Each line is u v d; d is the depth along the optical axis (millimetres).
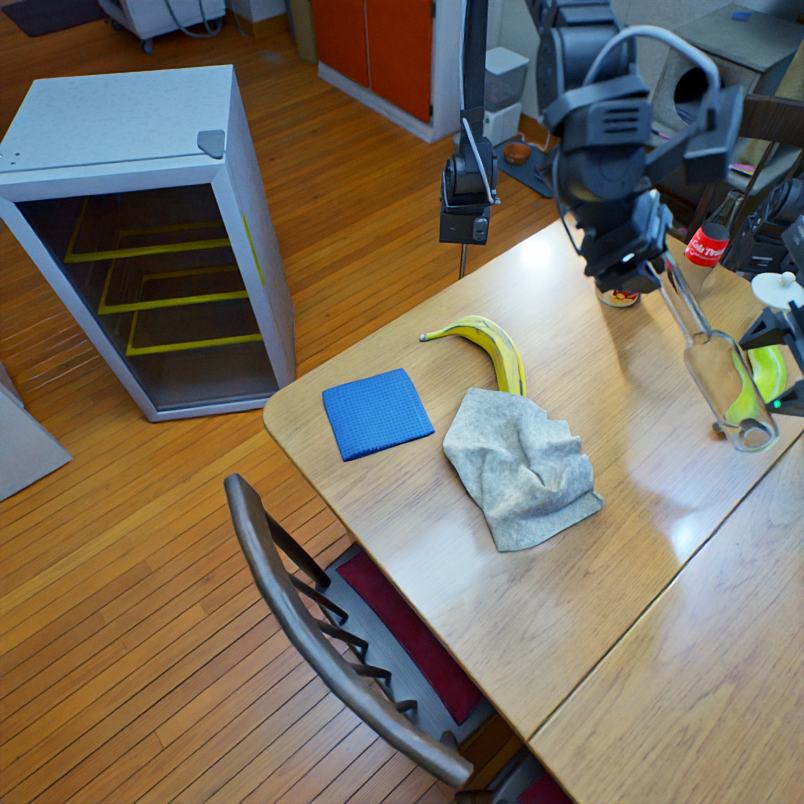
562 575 713
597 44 459
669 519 756
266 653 1359
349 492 783
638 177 449
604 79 473
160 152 1105
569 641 666
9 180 1052
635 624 677
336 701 1297
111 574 1474
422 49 2388
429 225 2322
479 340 908
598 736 608
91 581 1463
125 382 1566
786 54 1524
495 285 1025
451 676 901
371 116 2851
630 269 525
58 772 1217
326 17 2780
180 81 1281
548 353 929
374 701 517
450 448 778
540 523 748
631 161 444
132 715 1281
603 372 905
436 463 809
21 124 1173
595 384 891
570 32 460
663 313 983
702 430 839
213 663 1346
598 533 745
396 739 495
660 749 600
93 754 1236
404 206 2399
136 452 1692
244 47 3345
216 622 1402
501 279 1035
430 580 710
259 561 591
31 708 1290
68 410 1785
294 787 1199
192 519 1564
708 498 774
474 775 1210
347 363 919
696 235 913
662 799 574
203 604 1428
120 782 1206
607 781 584
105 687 1315
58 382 1852
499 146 2659
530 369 910
